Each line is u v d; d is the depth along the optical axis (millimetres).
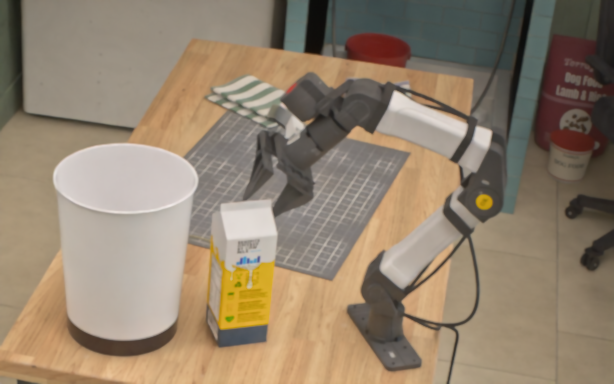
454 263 4292
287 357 2282
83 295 2206
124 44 4700
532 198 4679
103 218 2082
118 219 2078
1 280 4101
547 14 4117
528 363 3857
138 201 2311
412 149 2944
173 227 2129
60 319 2347
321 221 2658
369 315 2311
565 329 4009
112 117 4890
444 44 5021
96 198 2296
